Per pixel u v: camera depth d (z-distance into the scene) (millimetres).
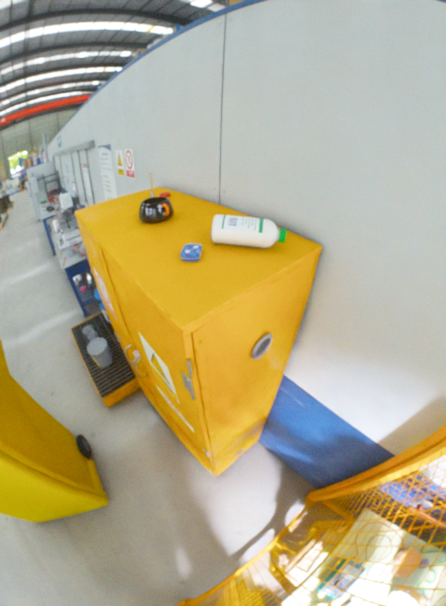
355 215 518
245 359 611
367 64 287
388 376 624
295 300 662
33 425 868
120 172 1433
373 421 736
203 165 826
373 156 412
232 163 723
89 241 766
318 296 719
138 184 1300
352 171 468
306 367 904
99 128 1449
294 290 621
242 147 662
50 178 4748
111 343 2181
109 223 703
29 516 708
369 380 689
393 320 552
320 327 766
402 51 210
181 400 667
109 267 627
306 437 1139
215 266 505
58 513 867
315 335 798
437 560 323
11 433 617
